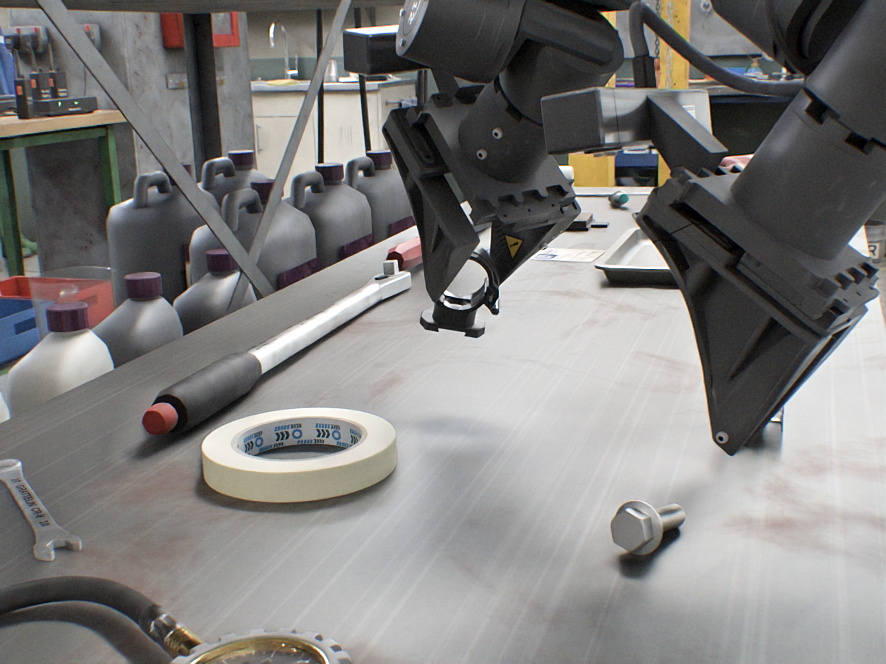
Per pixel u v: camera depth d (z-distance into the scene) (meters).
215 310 1.234
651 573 0.546
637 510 0.562
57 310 1.020
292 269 1.500
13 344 3.499
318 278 1.268
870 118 0.466
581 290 1.166
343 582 0.546
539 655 0.476
